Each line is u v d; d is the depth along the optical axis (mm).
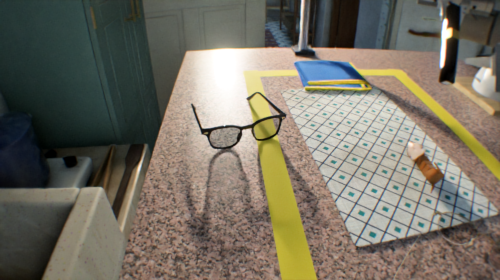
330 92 650
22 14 737
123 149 972
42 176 701
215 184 423
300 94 642
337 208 380
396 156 461
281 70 760
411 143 462
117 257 523
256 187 416
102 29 845
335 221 362
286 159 466
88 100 917
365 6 2223
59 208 462
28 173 651
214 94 653
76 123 961
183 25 1530
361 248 327
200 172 444
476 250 307
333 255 322
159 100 1737
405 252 317
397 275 294
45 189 484
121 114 1015
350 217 363
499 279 271
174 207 387
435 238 329
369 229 345
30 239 508
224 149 490
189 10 1492
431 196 384
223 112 588
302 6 798
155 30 1509
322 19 3317
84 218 433
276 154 476
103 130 985
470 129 528
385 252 319
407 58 861
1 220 475
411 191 394
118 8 979
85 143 1010
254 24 1617
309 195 401
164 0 1432
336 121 550
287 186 416
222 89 673
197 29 1559
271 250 331
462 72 784
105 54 874
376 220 356
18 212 464
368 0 2158
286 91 654
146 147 983
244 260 321
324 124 542
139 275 303
